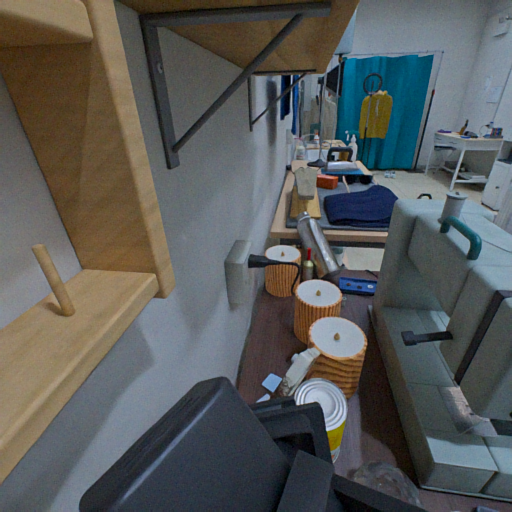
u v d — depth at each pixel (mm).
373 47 4711
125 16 184
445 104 4962
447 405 394
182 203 284
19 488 128
